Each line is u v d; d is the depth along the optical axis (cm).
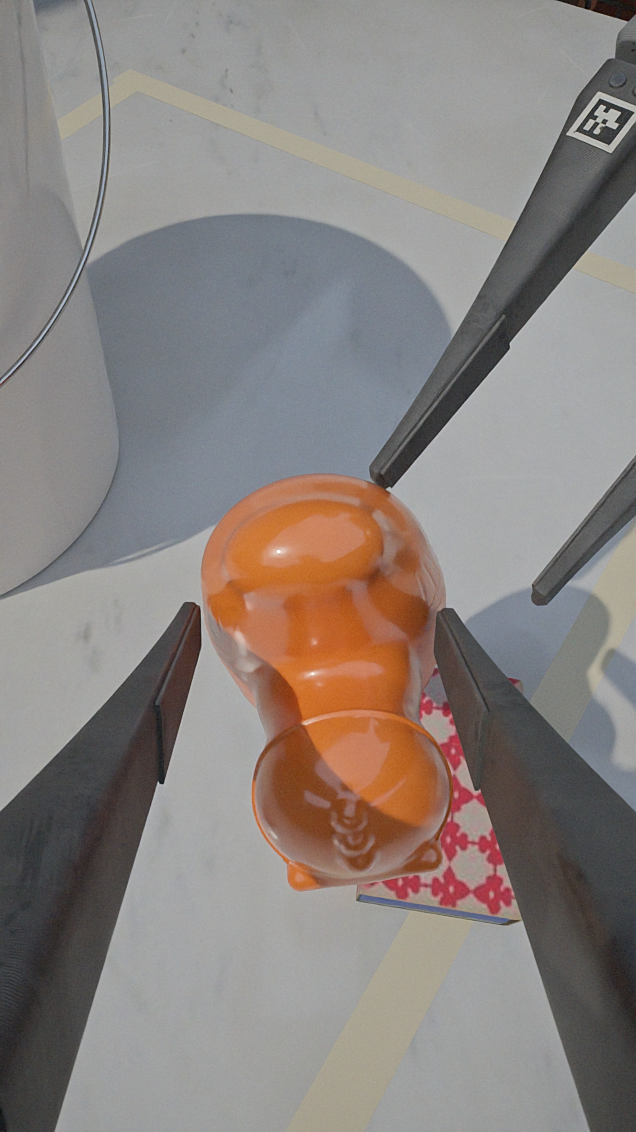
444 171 59.2
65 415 34.4
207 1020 29.5
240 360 48.2
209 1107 28.1
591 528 18.1
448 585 39.8
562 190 19.9
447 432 45.3
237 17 71.9
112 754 12.2
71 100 64.0
